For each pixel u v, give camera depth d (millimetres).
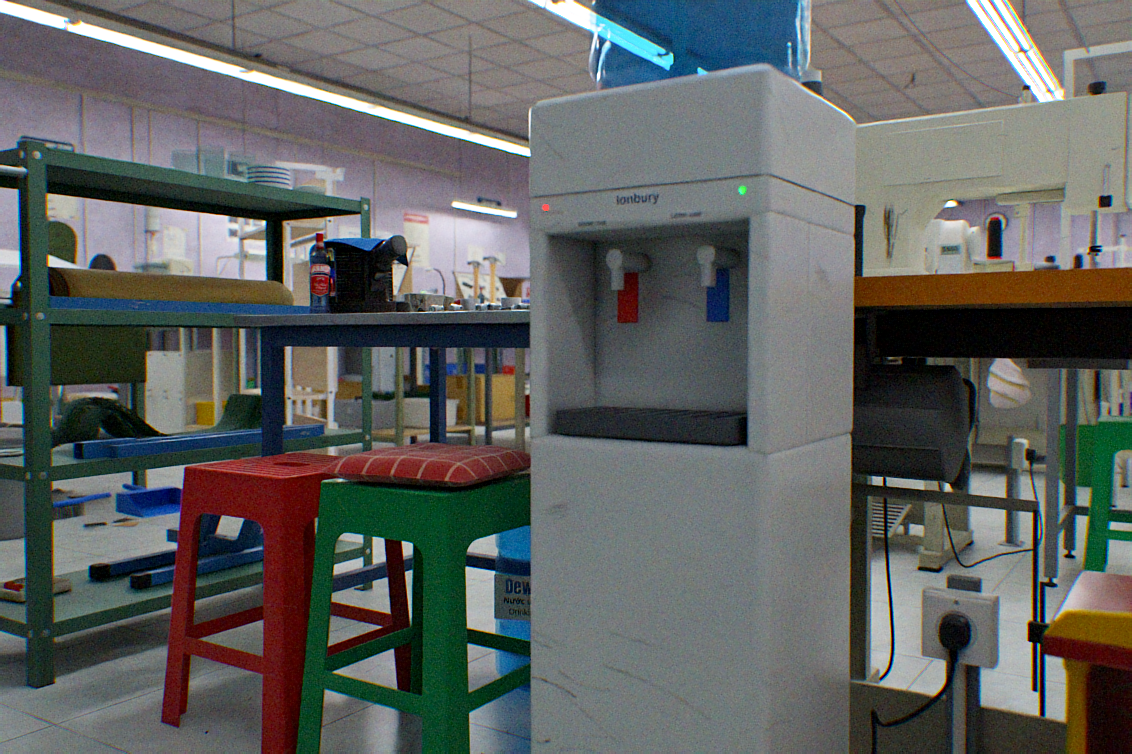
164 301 2137
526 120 11907
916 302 1298
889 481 4627
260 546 2464
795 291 1074
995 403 4859
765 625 1027
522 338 1579
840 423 1214
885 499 1797
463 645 1414
